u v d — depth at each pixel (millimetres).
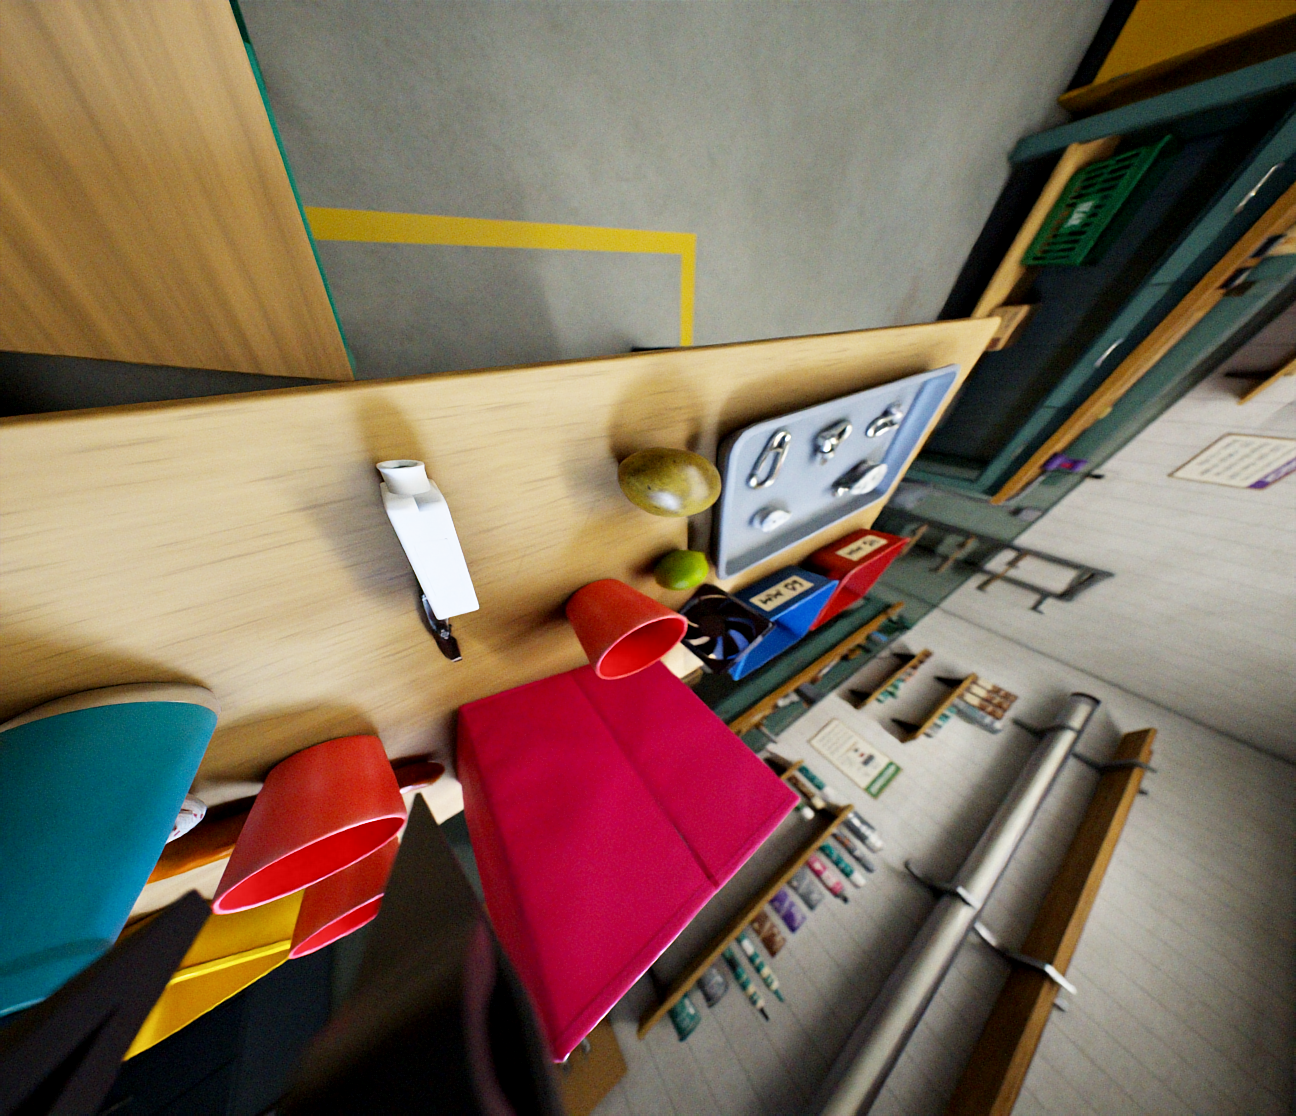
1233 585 1768
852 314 1445
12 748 147
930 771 2009
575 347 943
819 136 928
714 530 400
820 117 900
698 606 494
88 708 166
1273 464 1511
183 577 169
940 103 1052
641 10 629
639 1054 1282
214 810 278
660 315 1011
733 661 438
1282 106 1130
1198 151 1307
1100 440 1846
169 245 169
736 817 314
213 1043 1141
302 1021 1315
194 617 183
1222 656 1924
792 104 848
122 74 139
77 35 131
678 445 292
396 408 171
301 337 211
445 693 341
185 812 238
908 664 2448
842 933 1503
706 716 416
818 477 469
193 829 269
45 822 130
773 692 2007
